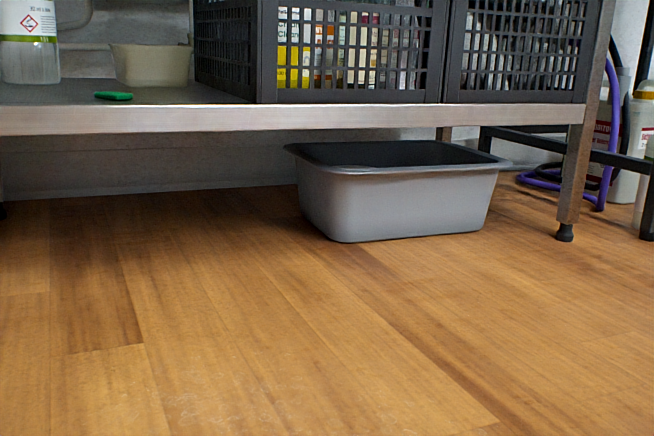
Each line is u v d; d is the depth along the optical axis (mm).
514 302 856
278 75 851
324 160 1250
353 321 777
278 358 679
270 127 831
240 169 1431
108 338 706
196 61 1134
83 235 1054
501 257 1037
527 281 936
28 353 666
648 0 1806
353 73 888
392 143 1302
